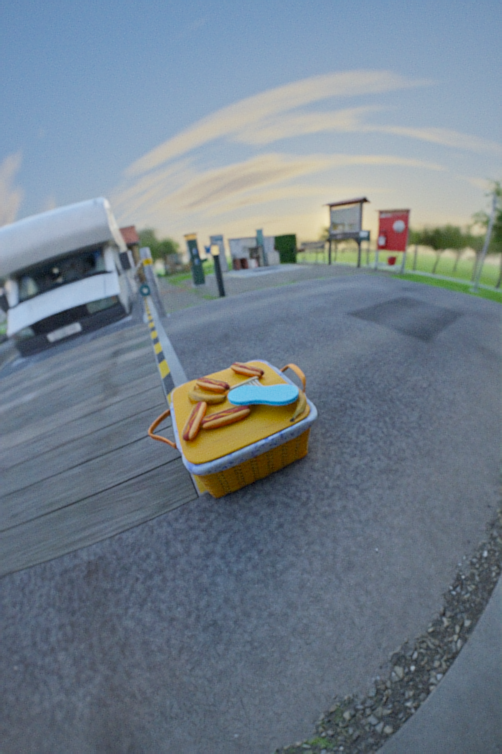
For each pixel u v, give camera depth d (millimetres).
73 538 470
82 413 1024
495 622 191
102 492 621
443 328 1512
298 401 583
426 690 145
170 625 313
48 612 278
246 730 140
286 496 592
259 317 2044
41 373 1631
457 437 648
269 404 568
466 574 303
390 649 232
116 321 2856
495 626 185
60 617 277
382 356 1210
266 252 6904
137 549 466
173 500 603
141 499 605
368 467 632
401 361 1142
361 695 172
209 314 2353
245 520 540
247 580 405
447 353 1166
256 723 151
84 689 159
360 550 429
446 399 827
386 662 213
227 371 810
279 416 580
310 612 330
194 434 520
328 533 482
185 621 323
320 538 475
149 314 2850
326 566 413
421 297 2419
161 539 496
